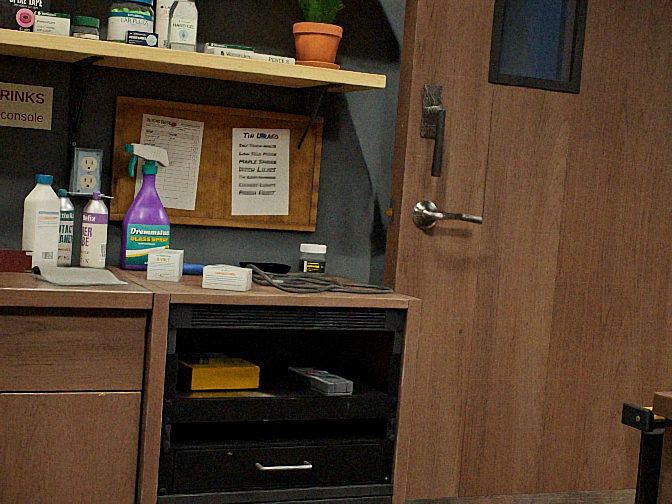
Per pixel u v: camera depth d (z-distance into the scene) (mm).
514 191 2588
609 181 2687
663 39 2707
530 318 2640
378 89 2605
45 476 1913
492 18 2520
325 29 2345
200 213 2441
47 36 2046
